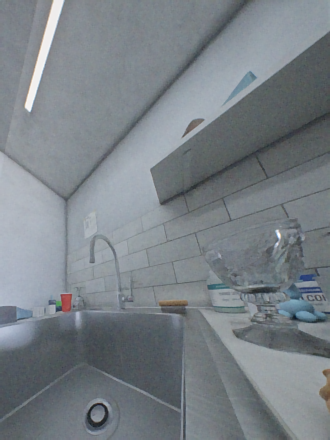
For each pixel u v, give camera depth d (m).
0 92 0.556
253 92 0.244
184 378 0.089
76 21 0.426
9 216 0.734
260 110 0.270
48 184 1.017
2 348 0.332
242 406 0.063
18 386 0.338
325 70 0.225
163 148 0.556
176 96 0.544
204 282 0.392
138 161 0.645
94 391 0.361
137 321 0.394
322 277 0.136
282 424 0.055
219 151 0.346
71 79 0.538
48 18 0.413
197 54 0.503
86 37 0.454
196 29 0.456
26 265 0.759
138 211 0.606
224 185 0.388
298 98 0.257
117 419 0.274
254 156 0.351
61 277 0.961
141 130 0.657
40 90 0.559
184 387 0.081
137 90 0.582
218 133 0.305
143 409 0.293
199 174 0.411
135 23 0.437
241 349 0.124
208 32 0.463
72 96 0.584
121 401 0.319
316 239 0.270
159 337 0.341
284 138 0.322
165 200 0.517
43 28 0.433
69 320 0.534
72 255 0.973
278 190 0.314
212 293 0.319
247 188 0.352
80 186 1.037
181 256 0.446
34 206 0.889
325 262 0.260
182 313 0.319
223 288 0.296
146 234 0.553
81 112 0.636
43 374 0.396
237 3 0.419
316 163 0.281
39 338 0.415
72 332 0.530
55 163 0.865
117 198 0.717
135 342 0.386
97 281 0.737
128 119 0.677
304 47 0.204
